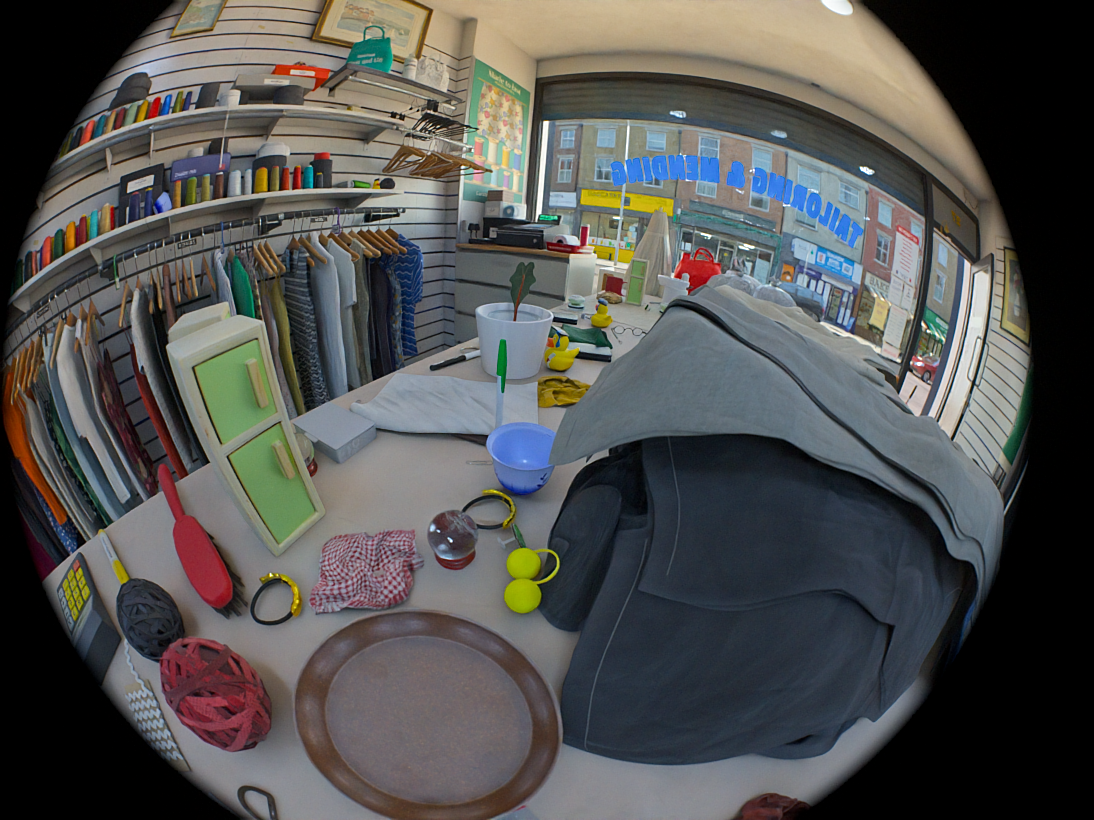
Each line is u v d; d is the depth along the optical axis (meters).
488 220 2.058
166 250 0.631
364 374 1.408
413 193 1.683
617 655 0.153
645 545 0.193
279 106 0.650
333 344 1.134
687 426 0.184
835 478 0.140
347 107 1.012
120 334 0.524
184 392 0.138
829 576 0.098
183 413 0.653
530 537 0.292
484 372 0.618
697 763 0.072
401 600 0.209
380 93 1.110
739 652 0.114
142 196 0.380
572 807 0.064
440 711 0.132
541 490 0.352
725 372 0.179
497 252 1.879
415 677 0.154
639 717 0.119
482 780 0.085
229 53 0.351
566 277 1.670
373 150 1.310
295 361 1.389
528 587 0.215
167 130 0.337
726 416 0.172
